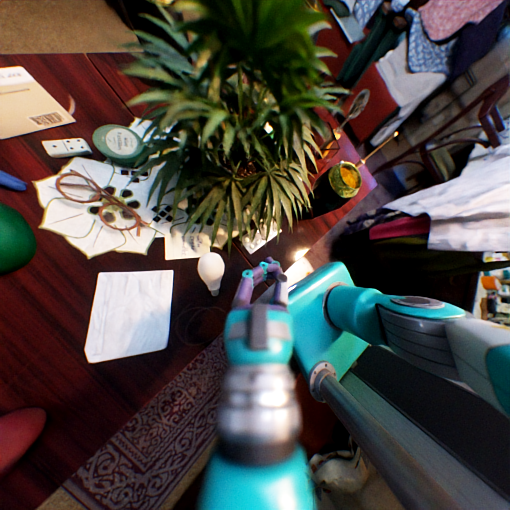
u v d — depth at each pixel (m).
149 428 0.574
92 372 0.161
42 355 0.150
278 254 0.273
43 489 0.136
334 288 0.339
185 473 0.588
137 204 0.205
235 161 0.201
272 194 0.166
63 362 0.154
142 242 0.198
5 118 0.158
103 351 0.158
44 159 0.178
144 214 0.205
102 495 0.502
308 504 0.054
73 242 0.173
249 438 0.059
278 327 0.099
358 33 0.995
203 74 0.114
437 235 0.516
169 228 0.213
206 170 0.155
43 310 0.156
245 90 0.185
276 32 0.087
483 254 0.773
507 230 0.403
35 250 0.160
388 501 0.274
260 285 0.250
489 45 0.946
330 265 0.393
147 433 0.569
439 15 0.981
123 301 0.170
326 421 0.445
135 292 0.176
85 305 0.168
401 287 0.932
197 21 0.086
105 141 0.188
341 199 0.229
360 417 0.202
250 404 0.068
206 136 0.089
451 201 0.519
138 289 0.177
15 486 0.131
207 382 0.670
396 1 0.905
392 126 1.208
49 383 0.148
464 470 0.165
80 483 0.490
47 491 0.137
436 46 1.043
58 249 0.168
